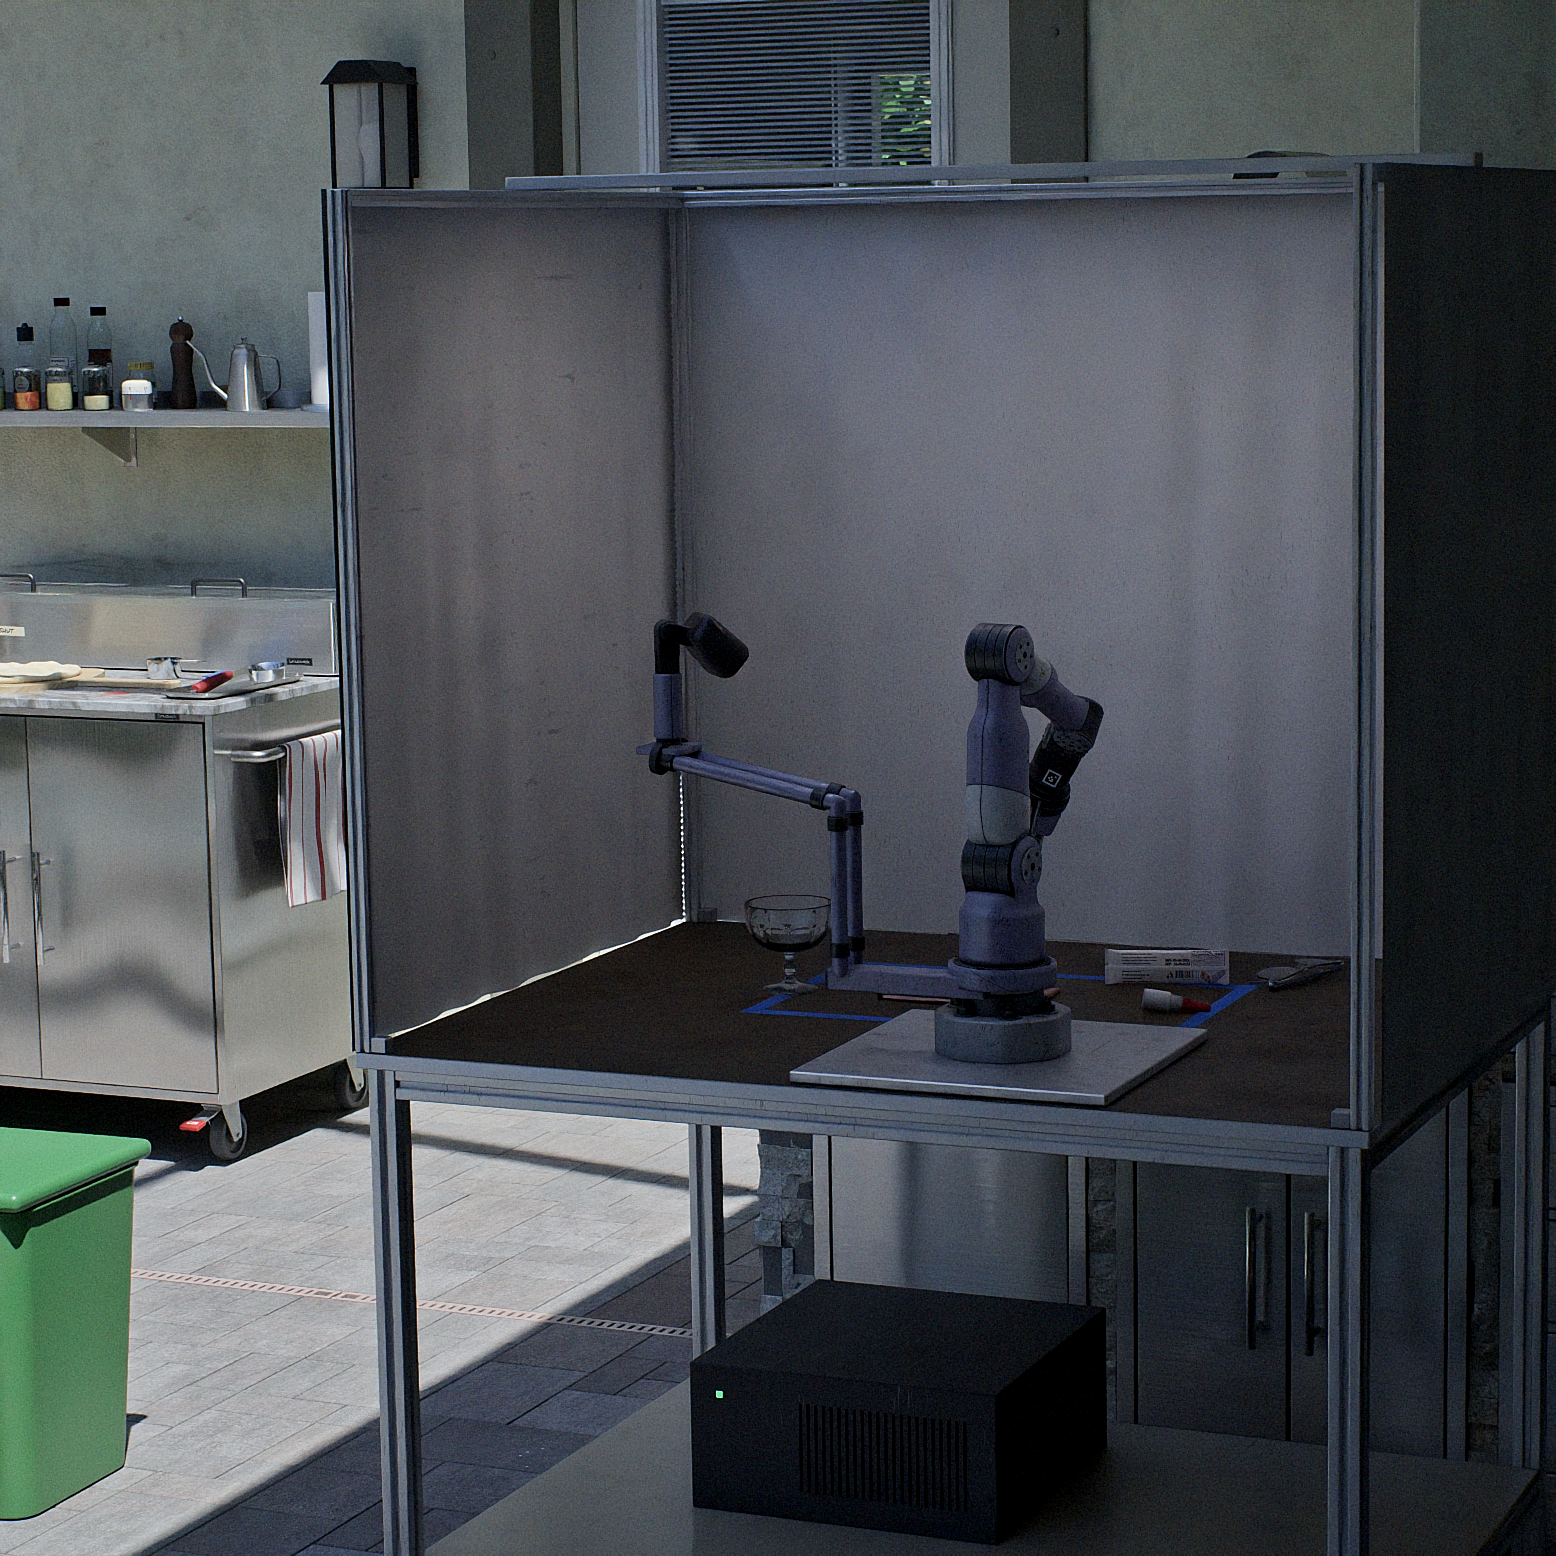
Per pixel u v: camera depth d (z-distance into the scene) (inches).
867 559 196.72
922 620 195.77
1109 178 280.30
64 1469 213.41
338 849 296.12
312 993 299.07
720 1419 181.91
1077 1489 184.74
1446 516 157.74
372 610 171.48
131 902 289.07
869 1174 215.84
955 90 289.20
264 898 291.96
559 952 189.56
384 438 171.73
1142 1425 194.50
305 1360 240.17
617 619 194.07
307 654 299.89
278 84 307.46
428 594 175.95
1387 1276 204.18
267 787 291.70
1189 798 191.37
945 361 193.51
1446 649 158.48
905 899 198.23
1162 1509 181.61
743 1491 181.93
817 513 197.50
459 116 301.24
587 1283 256.82
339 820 297.10
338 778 296.75
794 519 198.00
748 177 175.54
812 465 197.26
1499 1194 201.76
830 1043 170.95
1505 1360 202.12
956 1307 190.58
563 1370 237.12
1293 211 185.14
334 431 167.45
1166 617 190.31
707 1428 182.26
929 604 195.54
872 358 195.06
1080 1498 183.41
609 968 189.63
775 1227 218.73
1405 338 150.72
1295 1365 206.99
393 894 174.25
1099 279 189.67
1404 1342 204.29
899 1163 214.98
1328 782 188.20
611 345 192.27
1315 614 187.18
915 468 194.77
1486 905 167.43
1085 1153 157.79
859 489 196.28
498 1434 224.47
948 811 196.85
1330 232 184.37
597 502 191.85
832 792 167.34
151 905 288.37
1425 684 156.86
